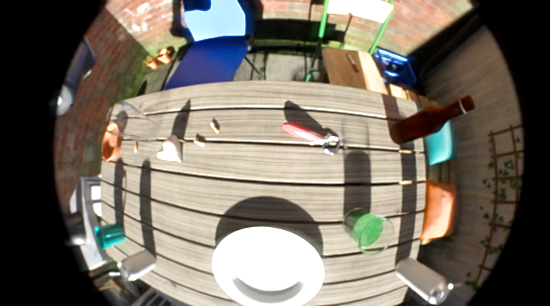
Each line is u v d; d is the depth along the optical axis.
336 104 0.344
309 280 0.252
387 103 0.349
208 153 0.319
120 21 0.537
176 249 0.272
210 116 0.335
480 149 0.535
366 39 1.031
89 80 0.493
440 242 0.747
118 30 0.582
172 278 0.252
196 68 0.674
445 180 0.735
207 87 0.351
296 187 0.309
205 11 0.489
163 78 1.180
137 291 0.712
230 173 0.312
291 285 0.261
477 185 0.532
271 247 0.280
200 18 0.526
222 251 0.259
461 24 0.395
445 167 0.752
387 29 0.842
